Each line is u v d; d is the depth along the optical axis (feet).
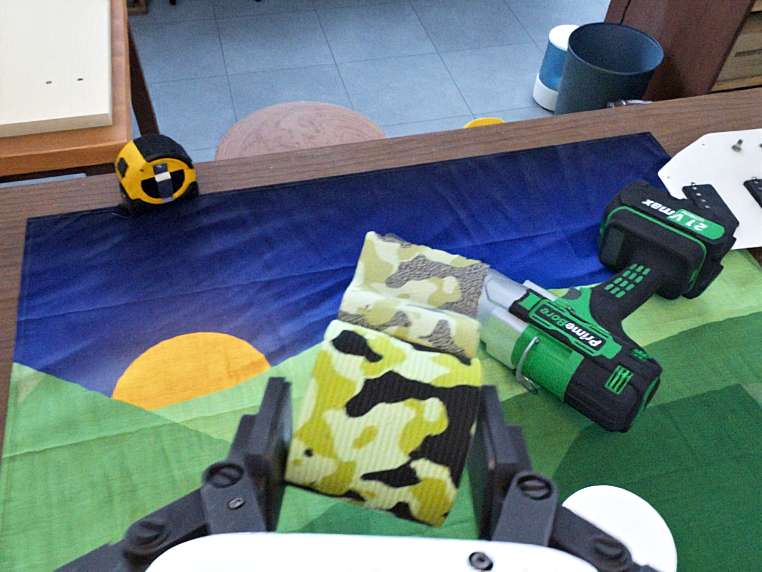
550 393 1.997
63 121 2.669
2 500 1.731
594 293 2.021
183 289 2.196
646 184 2.230
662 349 2.117
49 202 2.434
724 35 5.822
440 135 2.776
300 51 8.223
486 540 0.616
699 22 6.087
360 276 0.844
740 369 2.080
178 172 2.351
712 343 2.140
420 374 0.648
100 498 1.743
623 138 2.803
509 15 8.976
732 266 2.358
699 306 2.235
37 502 1.731
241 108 7.441
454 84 7.902
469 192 2.553
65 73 2.846
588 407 1.779
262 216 2.427
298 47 8.278
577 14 9.058
